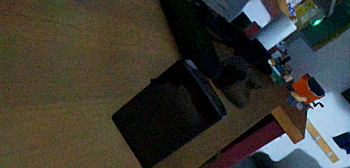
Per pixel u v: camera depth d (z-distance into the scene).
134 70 0.234
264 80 0.861
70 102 0.152
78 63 0.180
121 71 0.216
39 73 0.148
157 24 0.363
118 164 0.152
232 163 1.218
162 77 0.155
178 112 0.153
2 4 0.159
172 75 0.153
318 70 3.227
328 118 3.198
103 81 0.189
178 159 0.202
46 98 0.141
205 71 0.325
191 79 0.149
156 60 0.285
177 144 0.154
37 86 0.141
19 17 0.163
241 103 0.403
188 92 0.150
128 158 0.161
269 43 1.191
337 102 3.158
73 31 0.199
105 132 0.159
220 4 0.957
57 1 0.207
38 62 0.152
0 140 0.110
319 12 2.572
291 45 3.335
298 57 3.308
